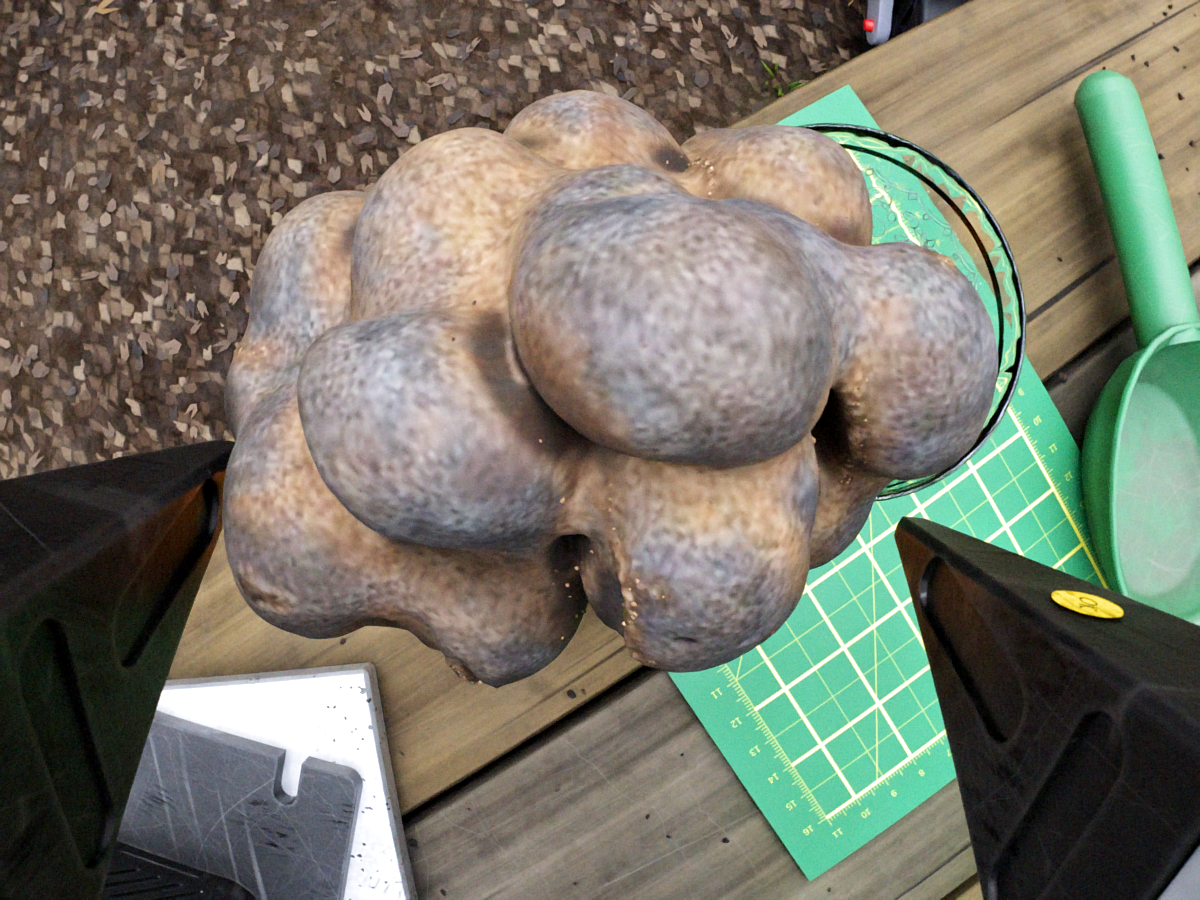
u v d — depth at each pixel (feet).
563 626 0.285
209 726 0.881
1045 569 0.284
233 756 0.853
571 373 0.183
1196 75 1.076
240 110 3.740
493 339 0.211
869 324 0.219
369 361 0.198
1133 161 0.909
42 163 3.650
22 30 3.664
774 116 1.015
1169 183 1.059
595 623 0.968
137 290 3.667
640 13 3.909
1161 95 1.067
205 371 3.673
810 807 0.965
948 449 0.243
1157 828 0.165
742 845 0.969
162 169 3.692
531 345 0.189
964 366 0.223
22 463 3.581
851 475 0.283
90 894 0.183
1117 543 0.900
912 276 0.220
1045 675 0.224
